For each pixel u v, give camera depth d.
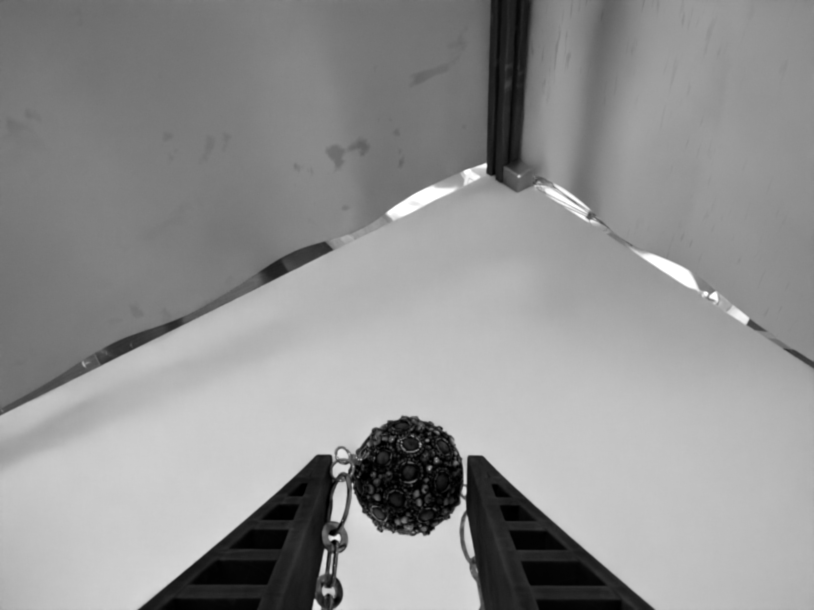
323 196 0.476
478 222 0.509
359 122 0.453
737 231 0.405
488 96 0.500
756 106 0.358
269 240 0.478
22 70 0.316
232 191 0.431
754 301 0.413
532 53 0.478
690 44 0.366
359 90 0.438
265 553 0.106
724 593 0.307
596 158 0.478
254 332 0.443
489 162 0.541
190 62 0.366
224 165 0.417
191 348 0.437
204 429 0.391
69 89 0.331
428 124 0.504
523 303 0.445
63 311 0.408
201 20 0.358
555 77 0.477
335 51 0.408
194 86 0.375
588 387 0.393
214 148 0.405
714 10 0.347
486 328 0.432
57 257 0.386
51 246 0.380
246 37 0.379
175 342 0.442
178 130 0.382
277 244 0.485
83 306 0.415
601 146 0.468
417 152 0.514
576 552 0.107
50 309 0.401
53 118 0.336
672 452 0.359
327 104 0.428
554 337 0.422
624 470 0.354
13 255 0.368
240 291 1.717
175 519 0.351
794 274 0.379
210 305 1.688
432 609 0.310
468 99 0.511
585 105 0.466
